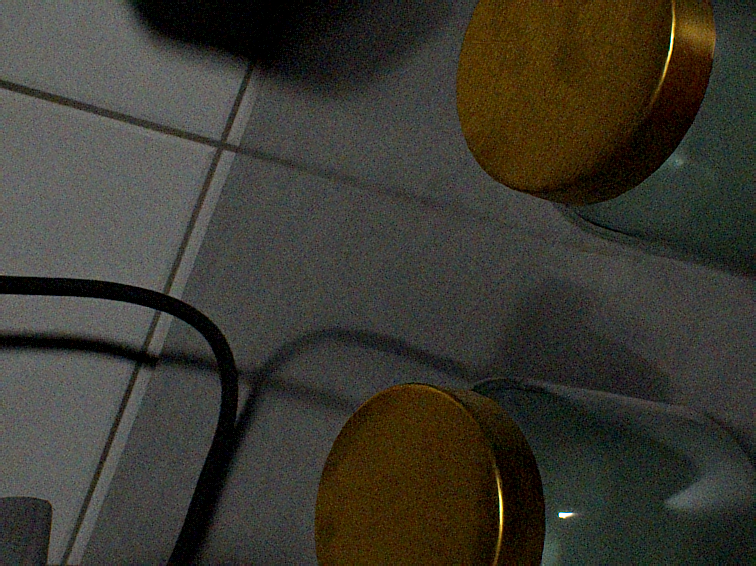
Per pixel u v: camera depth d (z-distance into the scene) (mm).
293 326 506
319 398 487
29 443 566
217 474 526
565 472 398
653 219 389
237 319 533
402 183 473
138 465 568
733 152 373
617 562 379
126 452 577
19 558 144
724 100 378
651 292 385
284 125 531
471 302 438
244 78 556
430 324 451
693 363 371
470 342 436
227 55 547
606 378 392
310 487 483
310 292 501
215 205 572
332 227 498
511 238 430
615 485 384
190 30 533
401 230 469
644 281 388
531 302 419
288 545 487
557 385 406
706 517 360
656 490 373
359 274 482
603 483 387
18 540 148
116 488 578
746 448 354
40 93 508
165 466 553
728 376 362
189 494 537
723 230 371
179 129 548
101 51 516
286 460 495
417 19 482
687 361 372
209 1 533
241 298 533
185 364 555
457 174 453
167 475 551
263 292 523
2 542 146
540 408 409
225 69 549
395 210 474
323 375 488
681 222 382
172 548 540
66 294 476
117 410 584
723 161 375
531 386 413
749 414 355
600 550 384
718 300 368
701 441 365
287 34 540
